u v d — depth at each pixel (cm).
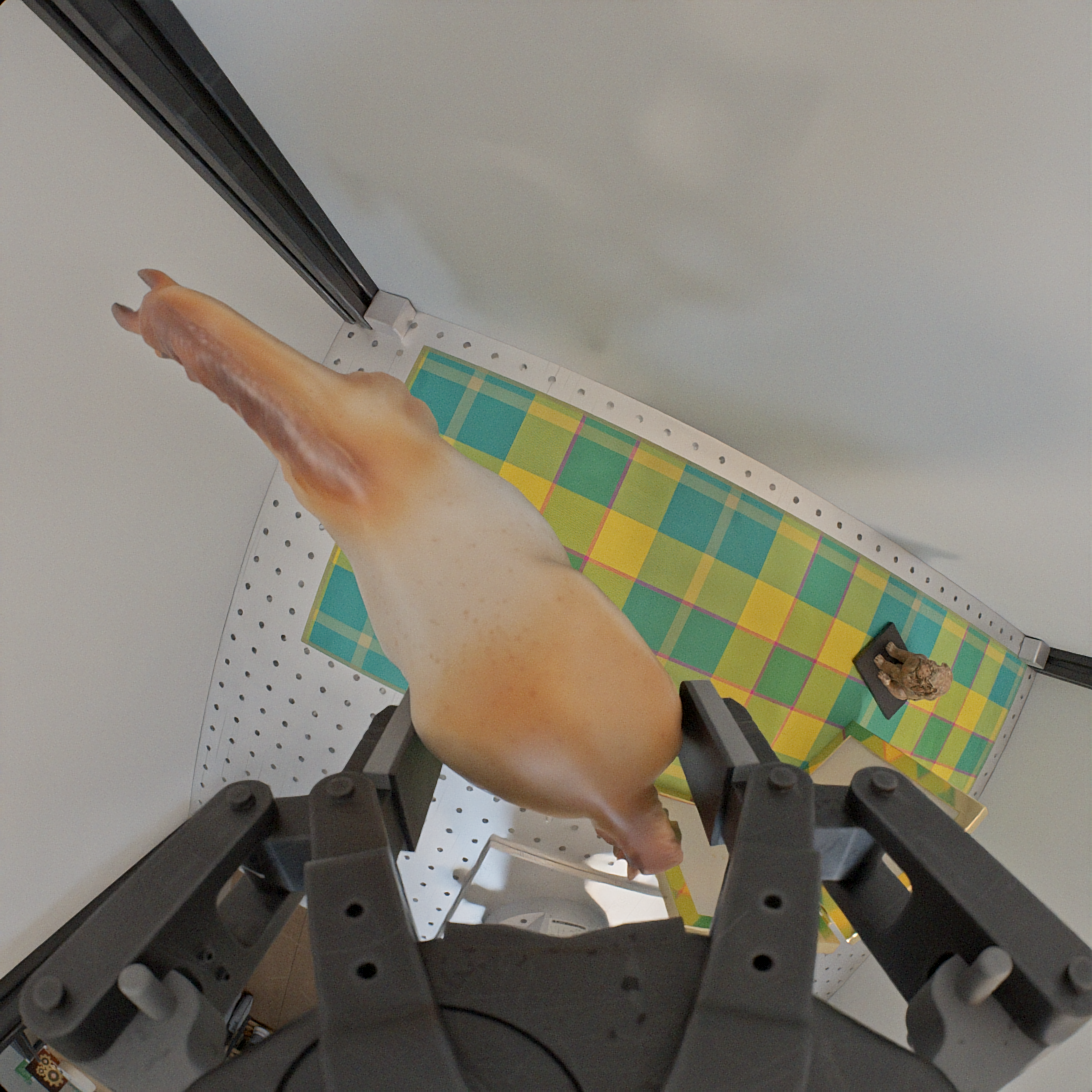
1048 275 7.1
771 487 37.9
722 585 37.3
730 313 18.9
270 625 37.2
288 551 36.9
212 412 25.9
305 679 37.4
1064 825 25.6
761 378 23.3
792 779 6.9
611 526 37.0
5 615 13.8
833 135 7.9
